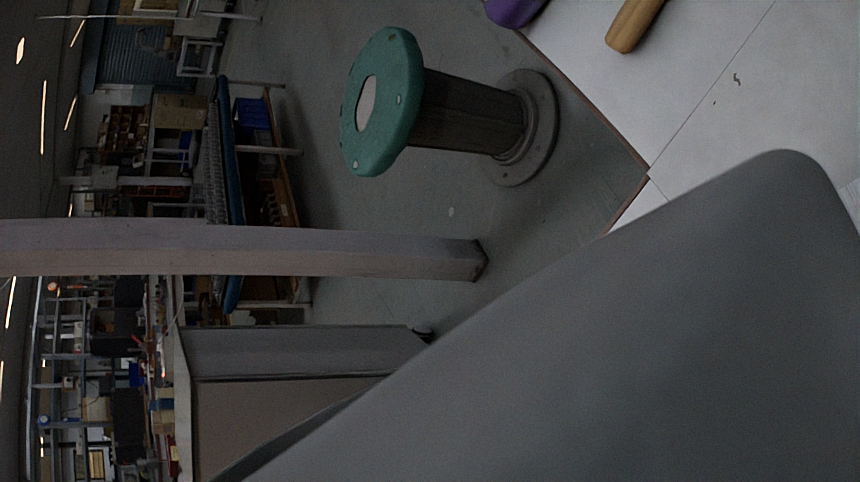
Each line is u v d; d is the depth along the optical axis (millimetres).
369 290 2583
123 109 9240
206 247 1402
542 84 1522
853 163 173
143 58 8565
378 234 1693
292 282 3090
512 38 1658
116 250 1284
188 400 1447
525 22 325
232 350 1636
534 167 1579
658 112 257
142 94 9226
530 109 1547
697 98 235
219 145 3176
